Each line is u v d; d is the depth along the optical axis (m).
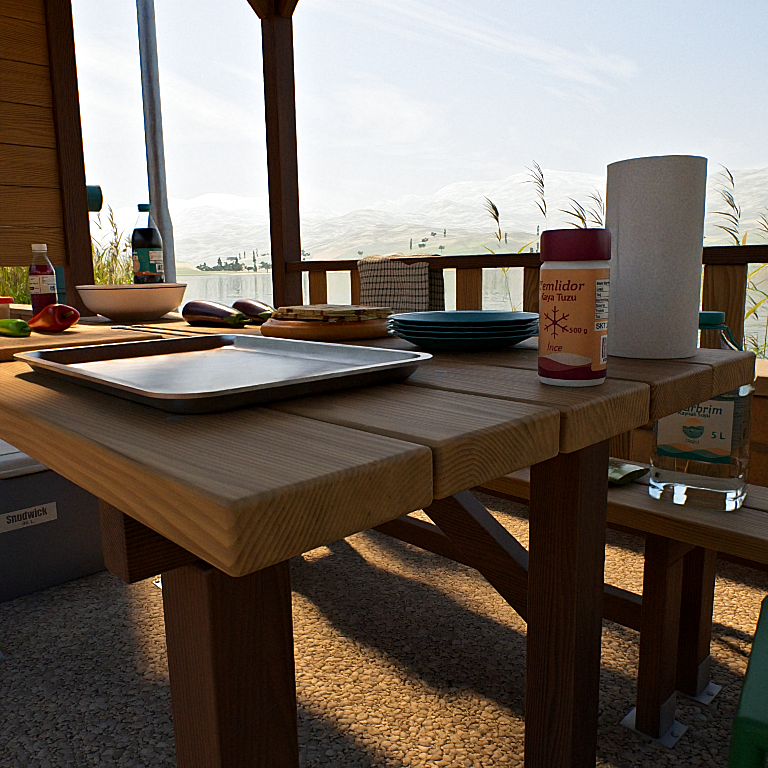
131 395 0.558
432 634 1.592
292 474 0.362
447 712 1.308
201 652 0.515
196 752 0.547
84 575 1.924
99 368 0.761
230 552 0.323
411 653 1.514
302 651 1.530
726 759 1.164
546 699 0.958
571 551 0.896
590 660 0.950
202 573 0.498
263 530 0.331
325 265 2.492
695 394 0.699
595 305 0.595
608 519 1.208
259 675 0.540
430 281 2.238
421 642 1.558
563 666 0.929
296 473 0.363
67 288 2.680
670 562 1.163
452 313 1.031
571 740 0.938
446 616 1.673
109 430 0.472
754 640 0.792
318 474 0.361
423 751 1.202
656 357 0.782
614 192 0.789
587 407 0.543
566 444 0.531
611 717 1.283
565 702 0.934
